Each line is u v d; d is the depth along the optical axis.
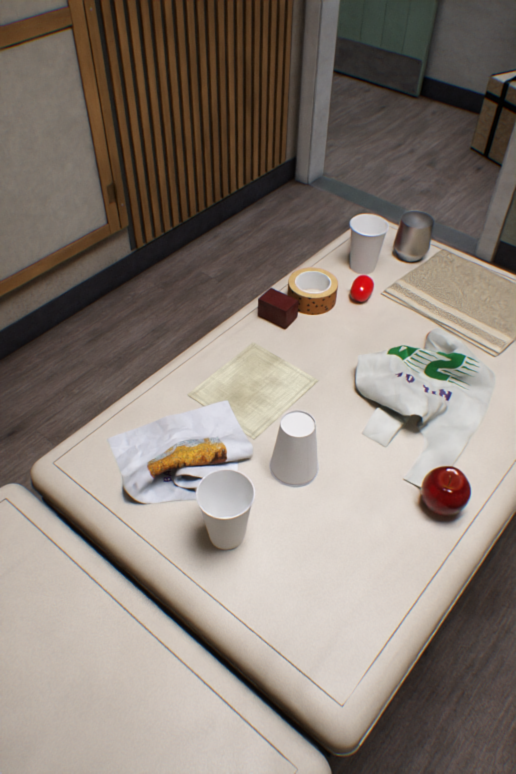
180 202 2.679
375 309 1.451
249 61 2.582
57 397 2.227
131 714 0.867
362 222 1.512
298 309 1.437
